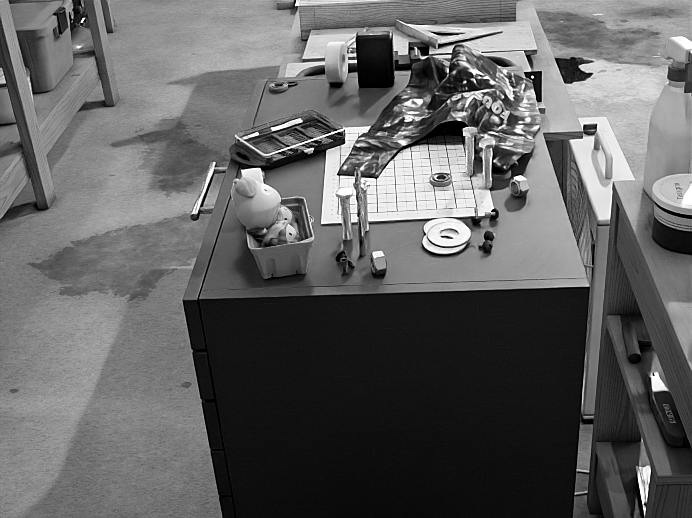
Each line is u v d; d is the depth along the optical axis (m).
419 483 1.253
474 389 1.170
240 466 1.251
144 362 2.581
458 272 1.132
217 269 1.172
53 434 2.355
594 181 2.125
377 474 1.248
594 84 4.028
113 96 4.155
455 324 1.123
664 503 1.443
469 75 1.529
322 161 1.411
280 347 1.150
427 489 1.258
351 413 1.198
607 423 1.896
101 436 2.337
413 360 1.152
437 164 1.372
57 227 3.262
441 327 1.126
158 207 3.338
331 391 1.181
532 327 1.121
